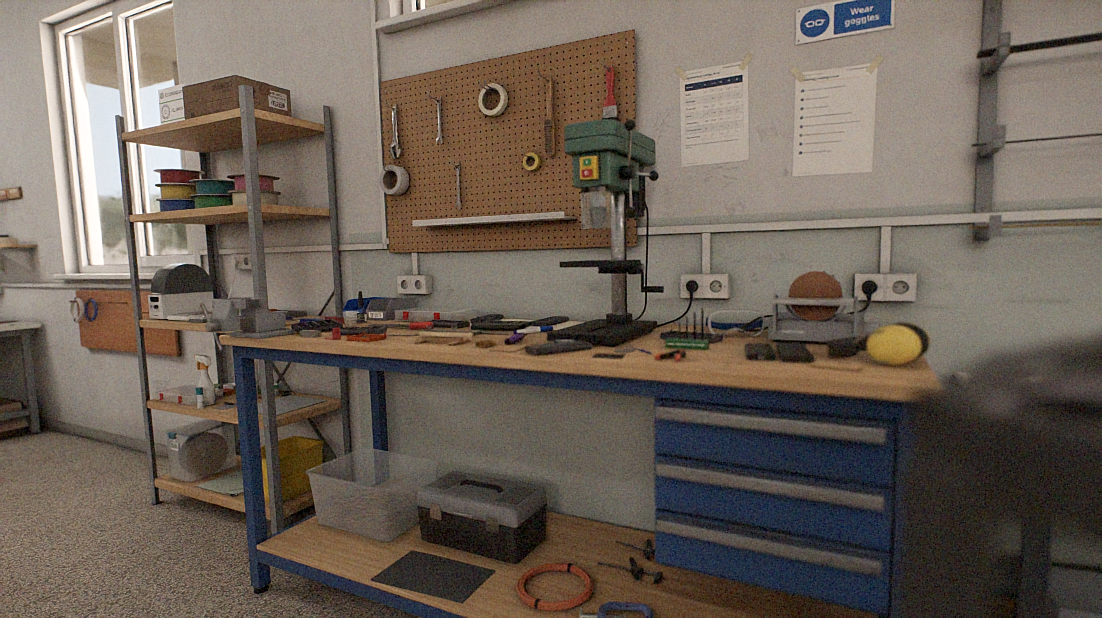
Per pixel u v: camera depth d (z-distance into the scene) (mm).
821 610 1553
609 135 1510
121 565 2217
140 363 2700
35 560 2270
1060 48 1431
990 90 1490
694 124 1851
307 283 2742
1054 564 1536
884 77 1605
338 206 2601
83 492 2933
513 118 2125
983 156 1496
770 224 1762
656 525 1300
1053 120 1450
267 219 2688
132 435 3591
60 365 3926
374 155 2476
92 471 3225
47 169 3751
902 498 345
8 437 3900
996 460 300
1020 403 342
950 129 1548
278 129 2454
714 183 1841
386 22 2302
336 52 2517
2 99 3937
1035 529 983
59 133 3727
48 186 3767
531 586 1696
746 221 1808
